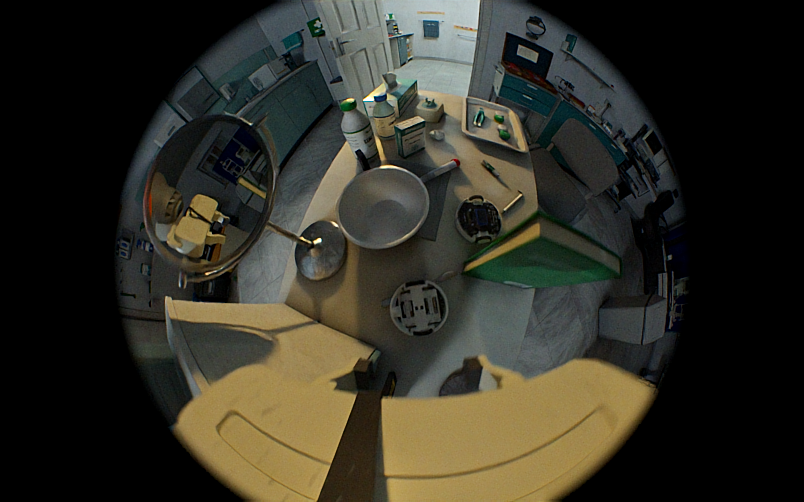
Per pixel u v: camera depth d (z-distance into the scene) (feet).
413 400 0.173
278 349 0.470
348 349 0.743
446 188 1.084
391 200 1.085
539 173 2.088
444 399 0.169
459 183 1.088
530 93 1.875
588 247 0.262
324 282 1.032
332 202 1.148
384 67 2.916
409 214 1.045
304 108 3.880
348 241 1.071
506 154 1.119
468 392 0.775
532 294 0.891
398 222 1.040
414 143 1.056
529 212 1.000
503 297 0.913
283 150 4.132
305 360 0.493
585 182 1.755
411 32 3.991
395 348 0.915
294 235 0.778
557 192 1.985
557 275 0.449
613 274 0.233
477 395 0.165
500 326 0.879
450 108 1.301
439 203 1.065
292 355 0.482
